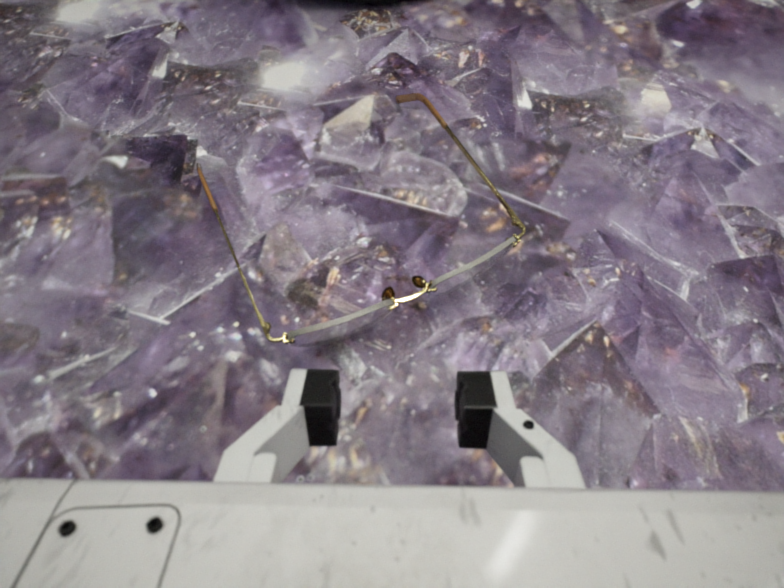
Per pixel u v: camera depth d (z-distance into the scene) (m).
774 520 0.098
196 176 0.262
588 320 0.222
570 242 0.242
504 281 0.232
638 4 0.334
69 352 0.215
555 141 0.274
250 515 0.100
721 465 0.192
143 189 0.258
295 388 0.143
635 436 0.198
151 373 0.210
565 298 0.227
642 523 0.098
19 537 0.097
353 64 0.305
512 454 0.133
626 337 0.218
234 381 0.208
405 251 0.240
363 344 0.216
